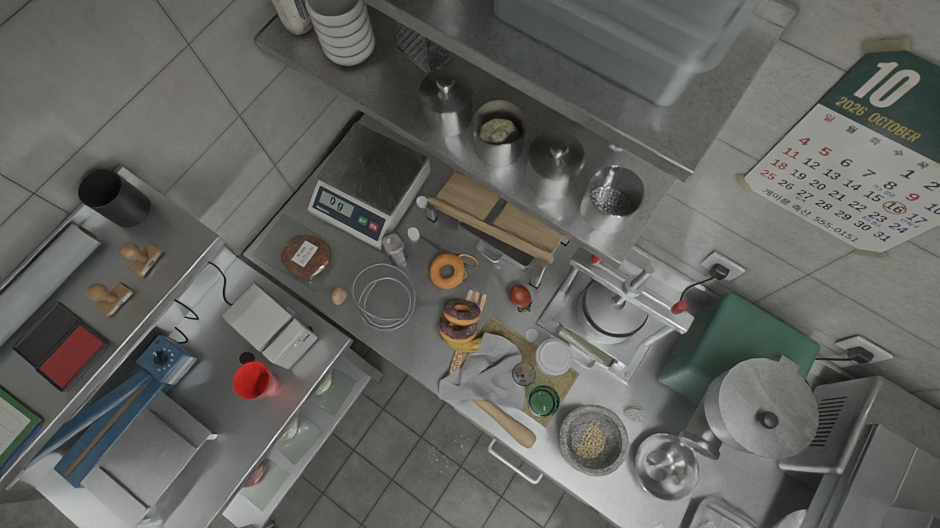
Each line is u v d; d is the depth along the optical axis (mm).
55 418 989
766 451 1032
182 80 1141
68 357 1010
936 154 783
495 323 1568
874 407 1224
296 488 2227
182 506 1427
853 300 1171
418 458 2257
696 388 1348
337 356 1549
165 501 1432
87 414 1338
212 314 1592
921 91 723
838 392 1355
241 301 1458
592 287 1433
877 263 1038
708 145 698
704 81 729
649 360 1532
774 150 954
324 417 2122
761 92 878
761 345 1283
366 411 2321
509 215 1508
